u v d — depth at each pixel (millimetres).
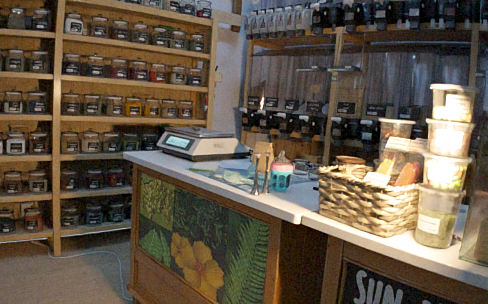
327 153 2674
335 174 987
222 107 3435
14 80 2410
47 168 2602
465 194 2441
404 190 888
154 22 2911
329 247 1044
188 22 2937
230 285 1360
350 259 1005
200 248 1491
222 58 3352
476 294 752
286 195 1246
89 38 2378
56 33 2235
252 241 1264
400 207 901
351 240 935
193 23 2962
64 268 2296
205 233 1462
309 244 1286
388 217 891
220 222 1389
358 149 2994
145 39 2616
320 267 1359
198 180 1387
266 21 2865
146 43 2642
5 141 2437
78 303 1926
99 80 2459
